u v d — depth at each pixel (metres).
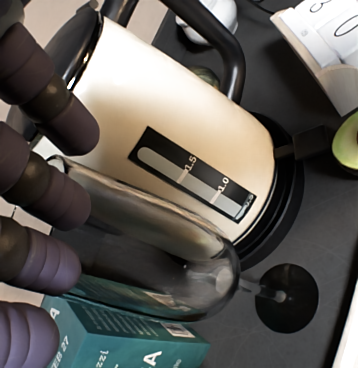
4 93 0.068
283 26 0.292
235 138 0.235
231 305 0.283
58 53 0.174
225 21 0.418
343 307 0.215
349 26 0.239
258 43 0.402
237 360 0.255
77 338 0.200
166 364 0.248
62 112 0.078
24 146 0.068
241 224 0.254
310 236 0.257
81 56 0.165
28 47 0.065
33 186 0.070
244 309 0.272
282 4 0.399
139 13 0.480
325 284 0.232
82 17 0.183
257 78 0.378
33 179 0.070
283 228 0.264
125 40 0.189
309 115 0.304
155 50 0.212
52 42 0.200
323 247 0.245
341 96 0.257
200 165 0.216
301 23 0.276
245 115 0.263
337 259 0.233
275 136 0.304
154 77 0.194
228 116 0.237
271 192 0.259
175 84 0.206
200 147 0.214
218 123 0.225
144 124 0.190
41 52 0.069
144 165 0.198
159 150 0.198
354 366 0.188
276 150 0.267
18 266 0.057
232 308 0.281
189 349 0.261
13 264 0.056
